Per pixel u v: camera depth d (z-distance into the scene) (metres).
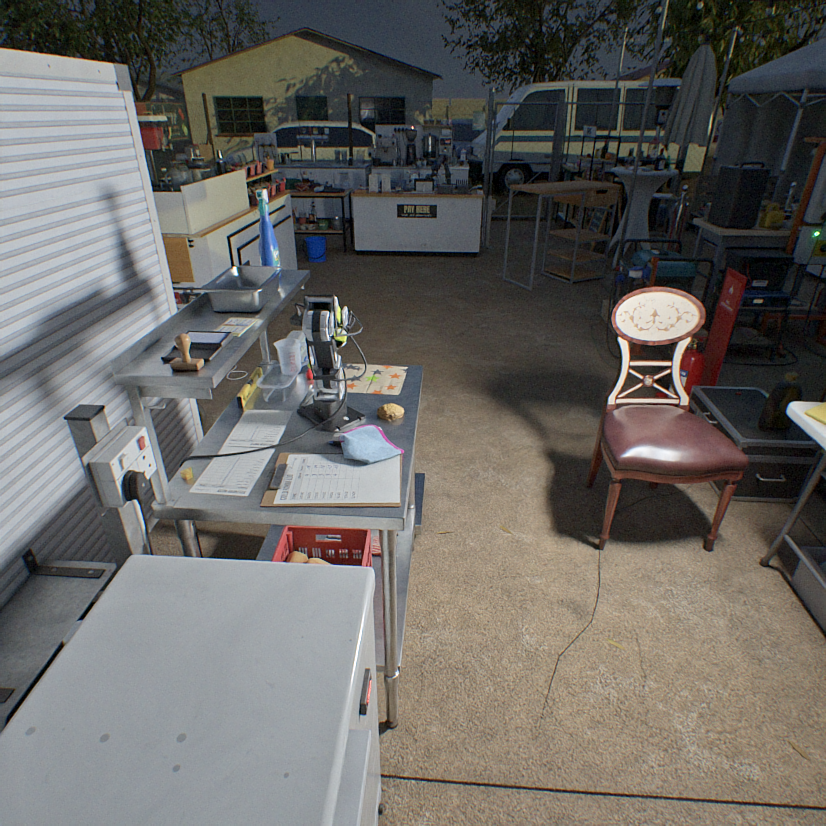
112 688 0.885
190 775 0.769
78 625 1.024
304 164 8.743
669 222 6.776
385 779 1.561
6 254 1.321
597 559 2.326
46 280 1.453
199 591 1.064
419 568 2.279
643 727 1.693
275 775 0.770
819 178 3.914
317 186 7.068
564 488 2.762
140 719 0.840
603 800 1.514
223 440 1.550
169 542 2.416
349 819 0.739
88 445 1.091
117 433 1.148
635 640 1.970
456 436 3.202
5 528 1.345
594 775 1.570
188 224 3.670
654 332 2.408
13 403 1.357
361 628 0.991
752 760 1.607
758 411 2.762
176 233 3.708
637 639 1.974
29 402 1.408
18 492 1.384
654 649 1.938
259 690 0.882
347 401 1.758
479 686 1.813
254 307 1.465
